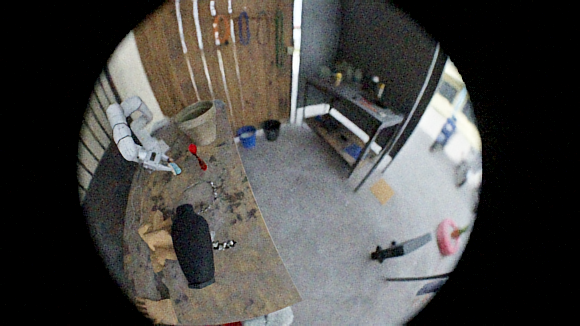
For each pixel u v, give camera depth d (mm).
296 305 732
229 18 740
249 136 1661
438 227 920
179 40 704
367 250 989
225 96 1431
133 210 443
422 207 1184
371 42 920
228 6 635
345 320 576
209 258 305
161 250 328
